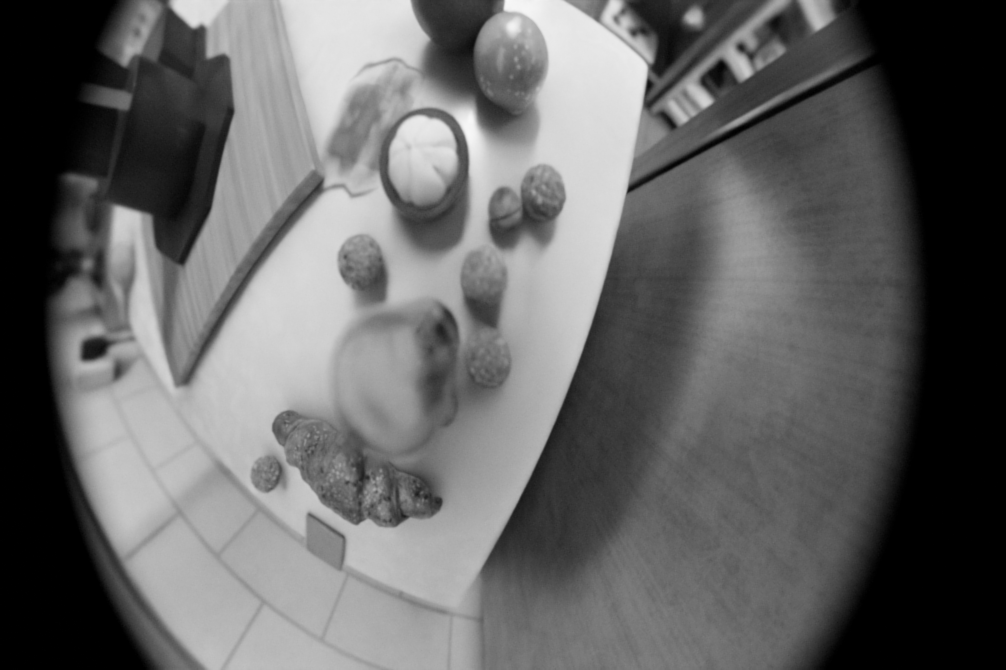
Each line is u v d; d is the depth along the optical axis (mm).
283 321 145
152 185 63
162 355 129
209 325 127
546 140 148
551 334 160
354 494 117
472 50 126
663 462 124
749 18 277
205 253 116
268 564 165
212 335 138
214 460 205
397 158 103
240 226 119
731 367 94
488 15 99
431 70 138
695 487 92
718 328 111
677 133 189
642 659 61
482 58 103
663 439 132
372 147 140
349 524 163
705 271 132
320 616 158
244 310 140
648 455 140
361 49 131
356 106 135
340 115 135
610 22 740
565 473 237
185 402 138
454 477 164
